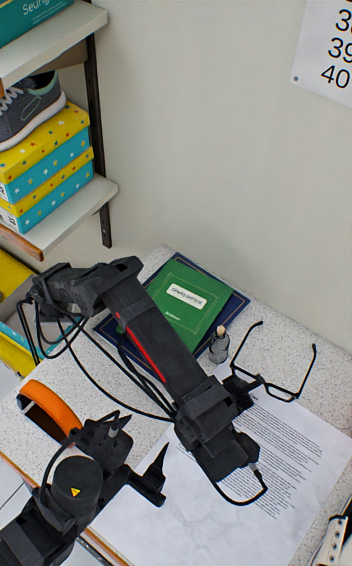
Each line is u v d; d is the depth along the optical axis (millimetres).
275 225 1059
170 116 1050
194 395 781
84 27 940
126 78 1060
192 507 982
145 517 973
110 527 964
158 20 922
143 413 886
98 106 1158
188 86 973
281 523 964
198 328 1166
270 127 917
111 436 729
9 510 1760
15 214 1142
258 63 853
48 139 1100
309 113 853
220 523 965
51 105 1122
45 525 721
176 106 1023
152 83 1024
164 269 1259
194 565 927
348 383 1117
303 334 1185
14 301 1793
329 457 1030
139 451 1043
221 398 783
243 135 965
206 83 944
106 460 737
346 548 862
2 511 1759
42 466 1029
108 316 1206
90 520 728
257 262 1165
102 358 1159
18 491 1794
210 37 879
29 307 1837
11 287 1894
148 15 929
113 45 1026
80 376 1136
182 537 953
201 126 1015
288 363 1146
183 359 798
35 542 678
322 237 1001
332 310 1111
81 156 1212
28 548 667
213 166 1063
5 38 894
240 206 1087
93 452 745
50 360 1158
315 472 1014
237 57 871
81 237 1601
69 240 1663
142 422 1076
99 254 1597
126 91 1083
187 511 978
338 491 995
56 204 1235
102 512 979
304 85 821
